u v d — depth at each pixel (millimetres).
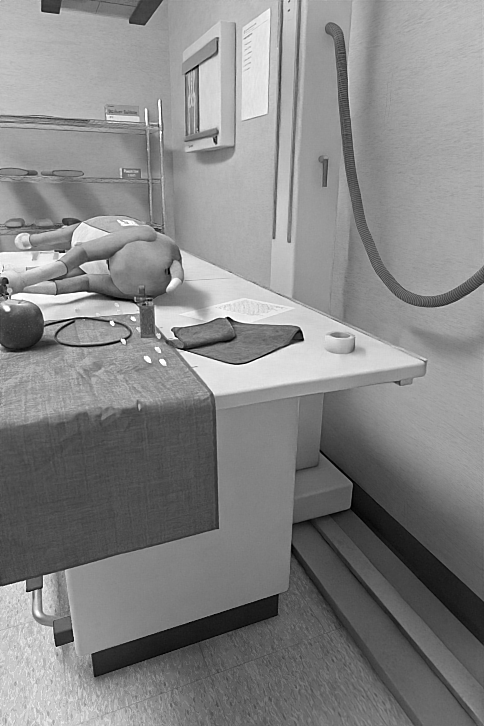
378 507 1552
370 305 1478
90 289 1122
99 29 2935
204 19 2484
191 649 1173
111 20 2944
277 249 1457
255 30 1966
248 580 1160
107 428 577
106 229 1161
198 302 1105
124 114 2868
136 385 644
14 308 744
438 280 1212
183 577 1082
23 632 1210
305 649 1177
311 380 676
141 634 1087
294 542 1478
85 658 1146
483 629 1200
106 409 576
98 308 1039
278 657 1156
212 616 1179
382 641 1161
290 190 1327
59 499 581
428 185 1208
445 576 1304
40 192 3083
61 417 558
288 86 1290
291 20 1239
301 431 1575
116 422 579
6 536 571
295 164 1302
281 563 1184
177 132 3149
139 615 1068
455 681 1048
